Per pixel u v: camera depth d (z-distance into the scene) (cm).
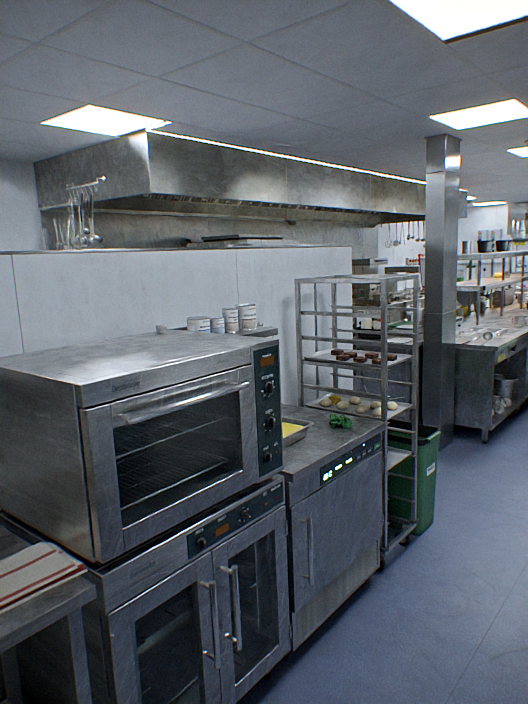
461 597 266.9
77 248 434.0
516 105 340.4
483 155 519.2
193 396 161.8
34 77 253.9
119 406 141.3
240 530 185.4
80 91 277.3
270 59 242.7
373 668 223.7
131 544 148.3
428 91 301.7
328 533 231.5
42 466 153.8
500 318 621.3
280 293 300.8
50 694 178.3
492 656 227.7
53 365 159.3
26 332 189.9
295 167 495.9
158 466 196.8
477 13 204.3
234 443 187.5
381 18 204.6
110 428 139.7
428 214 432.5
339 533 238.9
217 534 175.9
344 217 836.8
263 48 229.6
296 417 274.6
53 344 198.2
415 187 694.9
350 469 243.1
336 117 351.3
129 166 381.9
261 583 206.9
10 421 162.6
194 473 177.1
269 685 217.0
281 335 304.8
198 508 167.6
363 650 234.0
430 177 426.5
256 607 206.9
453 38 241.9
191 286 248.6
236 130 376.2
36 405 149.9
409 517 326.1
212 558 175.4
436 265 435.3
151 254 229.3
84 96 285.8
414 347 291.8
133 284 223.5
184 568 165.6
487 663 223.9
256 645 215.2
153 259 230.4
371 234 931.1
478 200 1014.9
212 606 169.3
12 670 196.6
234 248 268.2
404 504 326.5
